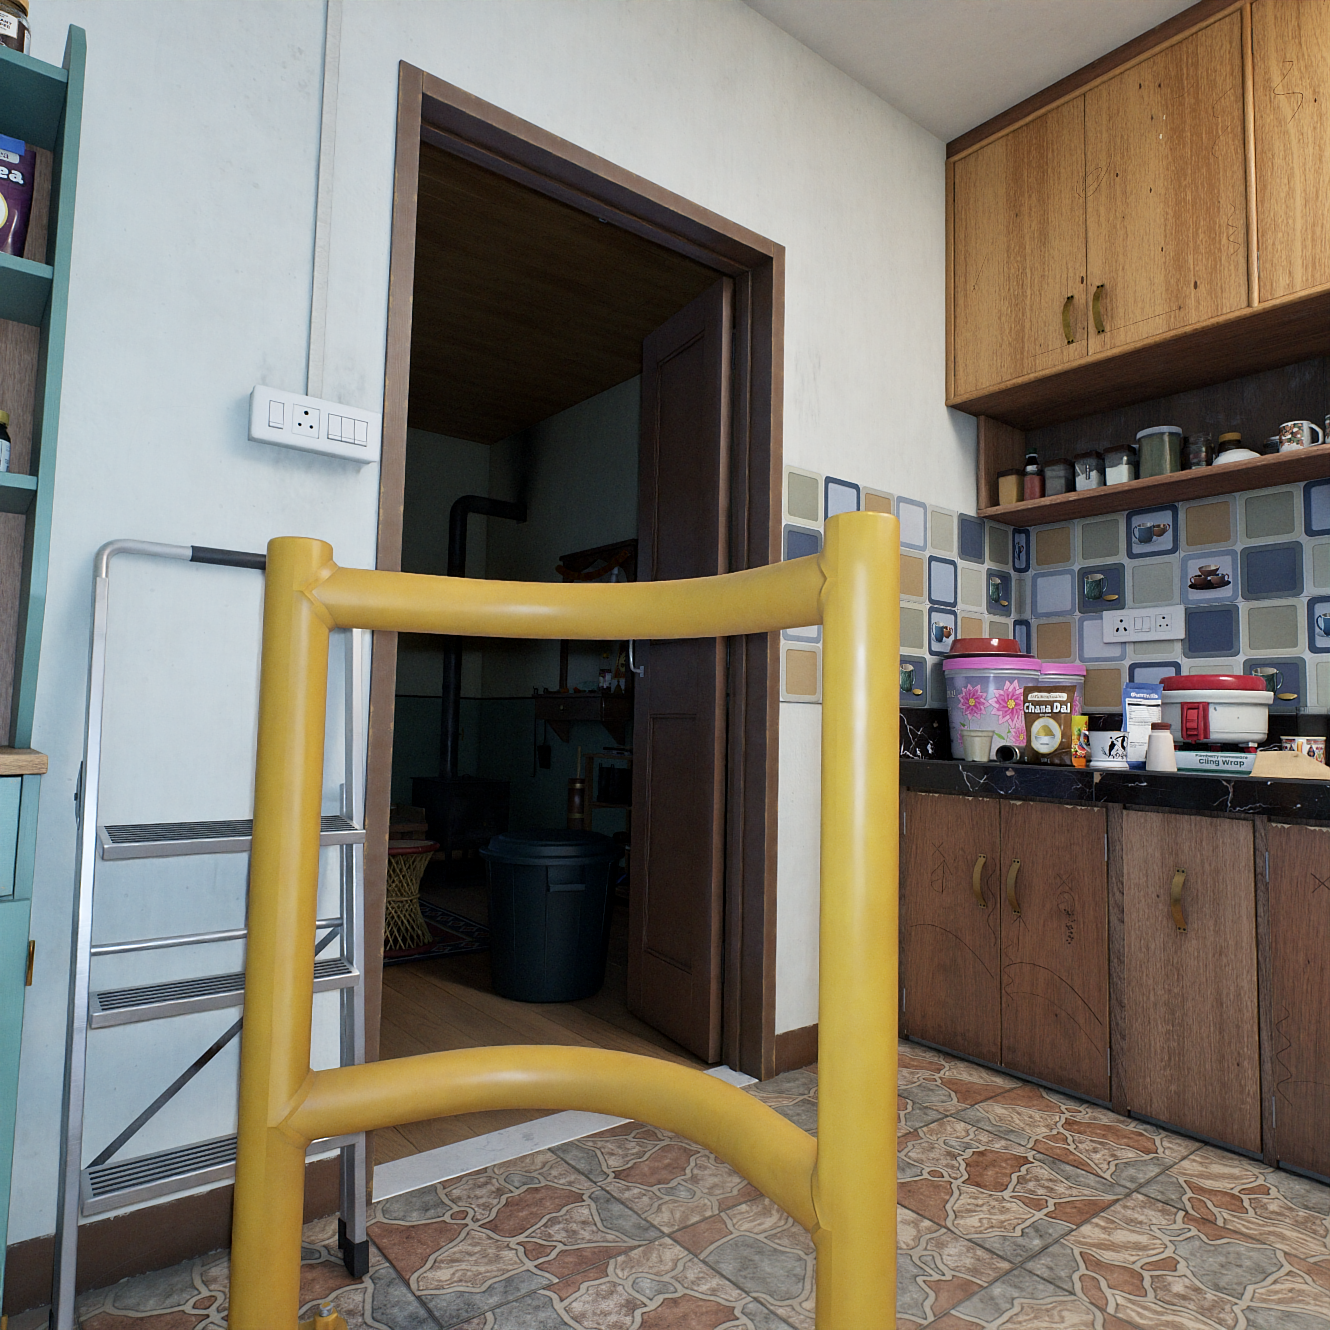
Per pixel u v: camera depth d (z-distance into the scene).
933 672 2.686
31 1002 1.310
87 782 1.293
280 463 1.560
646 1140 1.864
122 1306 1.307
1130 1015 2.032
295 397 1.537
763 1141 1.016
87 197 1.399
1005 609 2.945
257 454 1.537
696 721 2.429
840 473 2.474
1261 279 2.136
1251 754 2.051
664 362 2.713
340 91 1.655
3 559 1.301
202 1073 1.443
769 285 2.340
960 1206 1.633
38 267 1.180
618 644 5.171
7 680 1.297
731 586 1.117
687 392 2.589
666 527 2.655
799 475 2.364
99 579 1.352
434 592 1.211
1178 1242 1.533
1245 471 2.315
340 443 1.581
